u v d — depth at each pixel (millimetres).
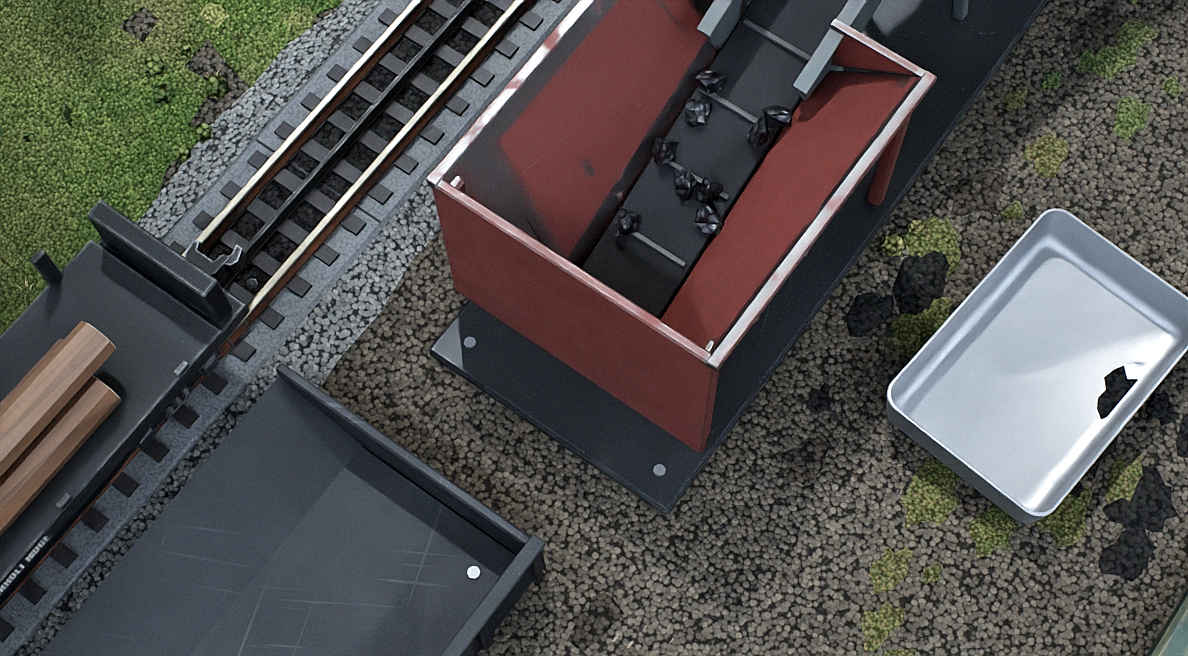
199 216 660
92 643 589
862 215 660
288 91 686
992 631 602
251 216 661
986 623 603
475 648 591
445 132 675
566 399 632
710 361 537
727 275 575
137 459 622
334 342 647
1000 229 664
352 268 653
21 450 557
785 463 627
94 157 681
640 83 609
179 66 697
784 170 586
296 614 604
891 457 628
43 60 699
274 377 638
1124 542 612
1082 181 672
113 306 599
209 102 691
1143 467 625
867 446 630
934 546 614
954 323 635
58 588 604
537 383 635
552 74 587
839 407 636
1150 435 630
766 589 609
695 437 610
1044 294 651
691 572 612
